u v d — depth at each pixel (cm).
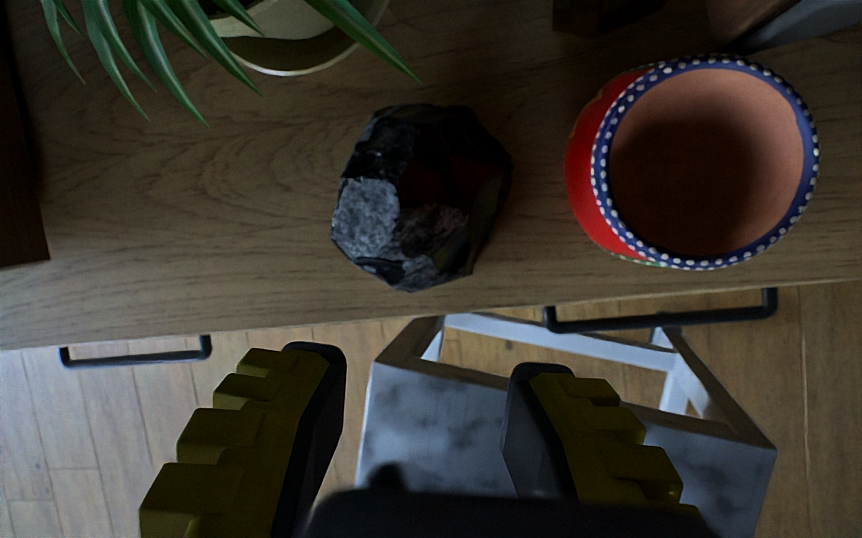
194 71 41.4
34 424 128.5
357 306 41.5
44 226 46.1
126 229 44.5
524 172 37.7
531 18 36.2
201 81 41.4
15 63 44.4
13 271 47.4
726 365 96.0
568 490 8.7
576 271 38.0
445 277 33.6
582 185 30.1
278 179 41.3
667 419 54.3
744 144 25.7
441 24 37.4
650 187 26.8
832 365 92.6
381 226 29.7
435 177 30.7
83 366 55.4
